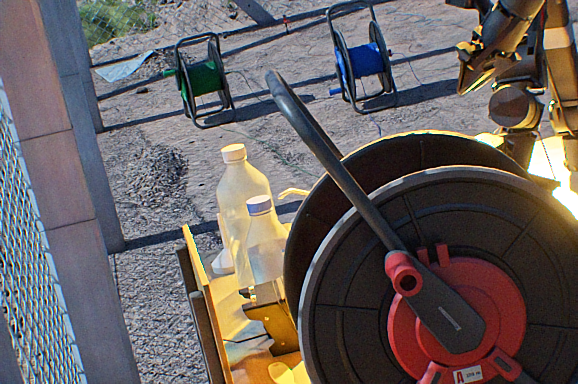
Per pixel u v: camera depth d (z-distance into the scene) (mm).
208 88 6432
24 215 2642
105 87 8072
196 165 5746
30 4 2637
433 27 7608
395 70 6718
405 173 1547
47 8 4535
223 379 1719
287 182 5176
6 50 2651
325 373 1426
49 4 4533
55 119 2702
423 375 1415
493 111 1990
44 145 2711
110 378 2860
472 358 1411
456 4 1938
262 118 6336
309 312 1399
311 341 1407
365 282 1404
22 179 2809
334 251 1386
